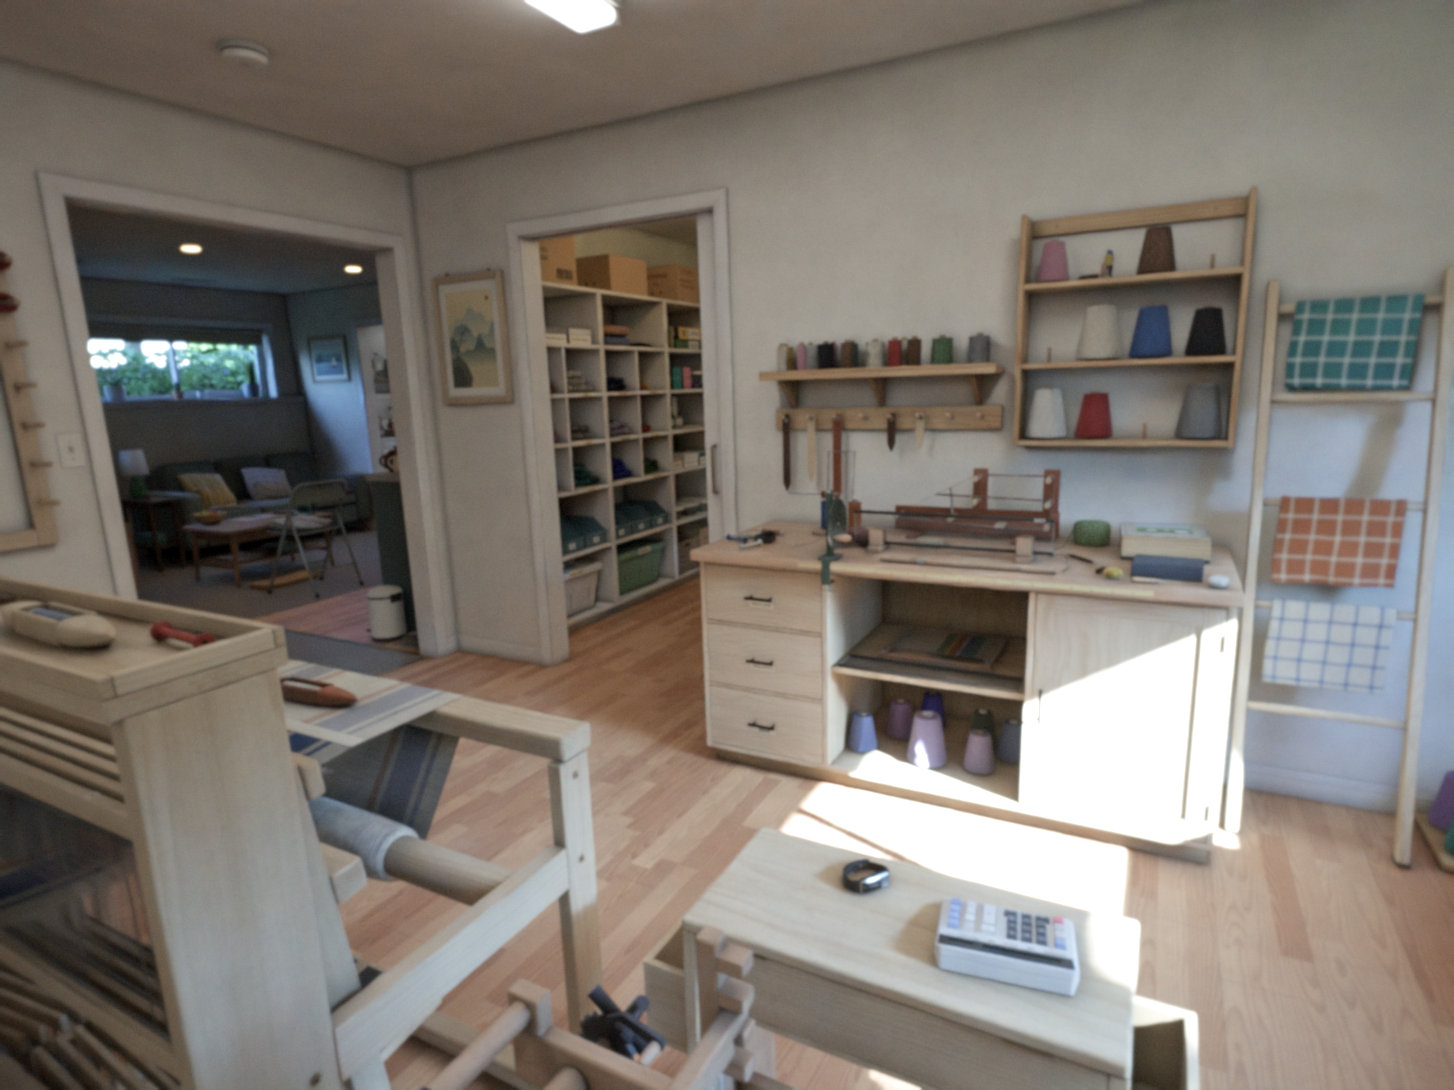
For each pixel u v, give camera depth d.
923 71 2.681
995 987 1.030
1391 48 2.131
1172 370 2.506
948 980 1.044
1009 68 2.561
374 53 2.537
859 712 2.766
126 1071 1.120
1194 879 2.156
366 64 2.619
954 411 2.826
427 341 3.984
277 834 0.878
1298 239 2.299
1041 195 2.586
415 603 4.170
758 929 1.154
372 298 7.636
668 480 5.303
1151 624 2.131
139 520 6.955
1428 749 2.381
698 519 6.051
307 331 8.166
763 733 2.771
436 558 4.109
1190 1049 1.051
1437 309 2.186
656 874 2.253
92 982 1.035
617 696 3.569
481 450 3.951
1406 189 2.170
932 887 1.236
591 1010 1.421
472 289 3.768
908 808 2.559
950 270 2.760
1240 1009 1.713
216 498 7.027
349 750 1.600
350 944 2.005
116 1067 1.124
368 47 2.492
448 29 2.387
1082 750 2.278
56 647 0.891
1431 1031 1.641
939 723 2.620
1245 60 2.279
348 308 7.818
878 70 2.748
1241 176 2.333
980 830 2.422
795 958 1.100
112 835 0.881
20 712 1.253
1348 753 2.478
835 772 2.723
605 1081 0.736
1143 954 1.884
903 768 2.639
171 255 5.889
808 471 3.091
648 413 5.277
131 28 2.317
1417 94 2.124
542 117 3.178
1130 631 2.159
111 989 1.012
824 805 2.593
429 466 4.052
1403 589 2.337
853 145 2.834
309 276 7.106
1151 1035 1.133
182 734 0.784
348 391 8.044
